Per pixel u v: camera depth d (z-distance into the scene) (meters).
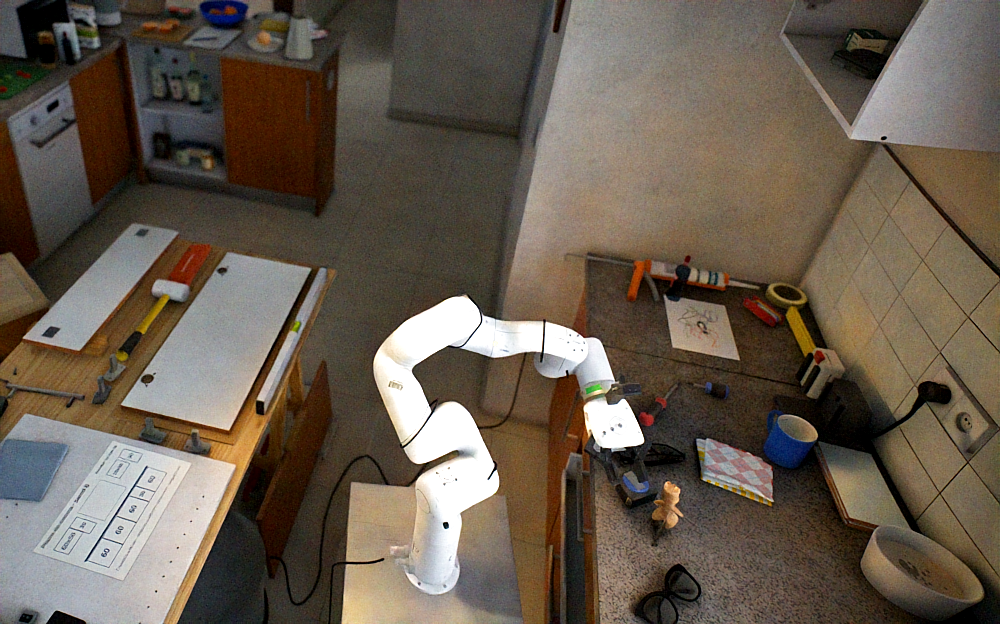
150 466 1.716
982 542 1.467
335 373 3.101
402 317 3.422
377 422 2.892
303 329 2.152
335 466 2.711
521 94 4.900
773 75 2.002
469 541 1.681
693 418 1.811
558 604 1.943
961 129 1.365
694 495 1.627
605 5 2.010
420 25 4.820
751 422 1.811
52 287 3.496
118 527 1.586
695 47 2.011
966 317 1.560
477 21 4.713
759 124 2.080
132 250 2.340
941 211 1.705
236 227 3.986
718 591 1.451
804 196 2.159
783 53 1.967
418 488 1.456
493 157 4.801
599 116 2.179
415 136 5.011
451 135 5.047
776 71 1.995
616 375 1.919
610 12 2.016
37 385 1.932
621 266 2.323
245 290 2.258
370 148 4.835
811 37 1.847
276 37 3.879
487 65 4.851
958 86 1.330
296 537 2.470
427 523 1.476
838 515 1.613
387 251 3.861
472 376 3.126
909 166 1.860
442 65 4.929
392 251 3.863
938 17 1.282
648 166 2.225
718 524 1.571
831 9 1.825
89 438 1.778
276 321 2.144
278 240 3.900
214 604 1.892
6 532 1.570
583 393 1.612
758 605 1.436
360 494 1.767
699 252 2.338
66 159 3.548
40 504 1.626
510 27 4.682
